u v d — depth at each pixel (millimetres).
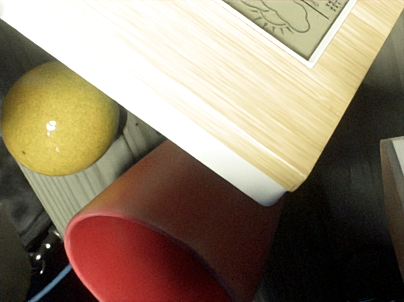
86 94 374
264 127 185
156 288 396
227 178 198
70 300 2614
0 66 458
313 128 191
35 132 365
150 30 189
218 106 183
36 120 364
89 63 195
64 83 371
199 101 182
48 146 367
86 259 376
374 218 377
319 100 198
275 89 194
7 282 128
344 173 366
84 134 372
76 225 346
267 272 463
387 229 378
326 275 433
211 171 341
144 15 191
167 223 307
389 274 402
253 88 191
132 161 457
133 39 185
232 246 319
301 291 458
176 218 311
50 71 376
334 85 204
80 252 370
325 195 384
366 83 320
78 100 370
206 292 390
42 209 641
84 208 334
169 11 195
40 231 819
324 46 211
